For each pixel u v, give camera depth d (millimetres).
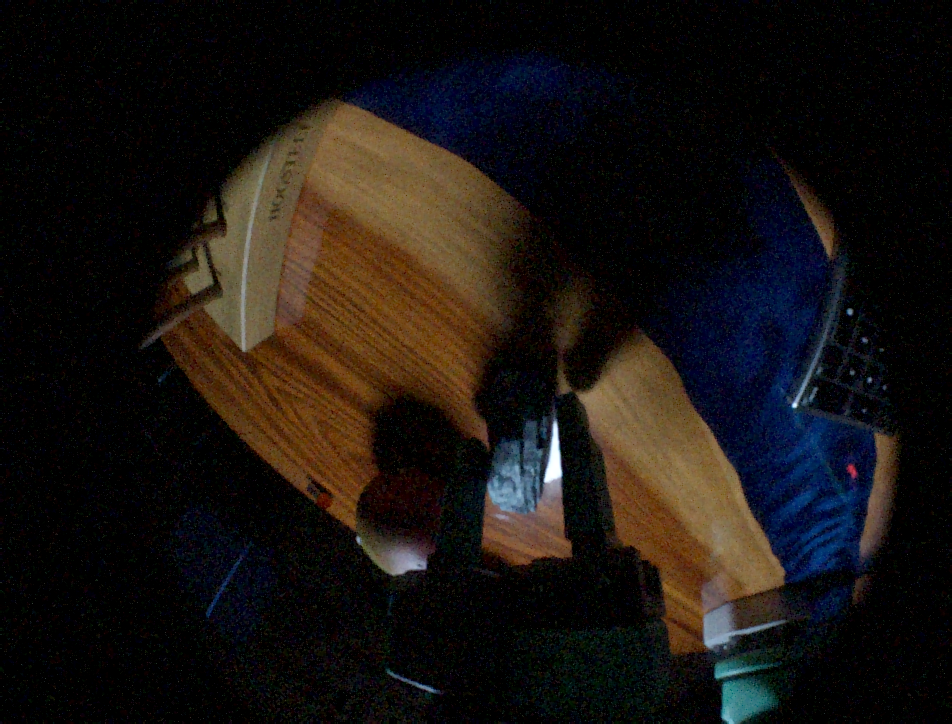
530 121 70
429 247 116
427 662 59
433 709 62
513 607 78
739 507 172
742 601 266
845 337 70
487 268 118
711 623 298
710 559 224
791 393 105
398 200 102
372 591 1799
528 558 304
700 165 64
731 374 116
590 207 90
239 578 2099
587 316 121
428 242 114
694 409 136
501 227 104
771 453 135
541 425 139
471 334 143
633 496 192
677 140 60
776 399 115
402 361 166
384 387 186
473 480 154
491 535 288
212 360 236
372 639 1915
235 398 274
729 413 130
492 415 133
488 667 61
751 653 217
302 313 159
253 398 256
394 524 173
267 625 1768
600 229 95
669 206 80
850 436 104
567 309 122
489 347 146
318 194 101
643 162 71
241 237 90
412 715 1473
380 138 79
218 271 107
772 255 75
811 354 87
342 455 268
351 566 1895
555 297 120
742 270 85
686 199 76
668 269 97
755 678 193
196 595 1734
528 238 105
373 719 1387
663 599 86
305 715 1251
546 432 142
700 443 148
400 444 224
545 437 142
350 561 1910
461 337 146
